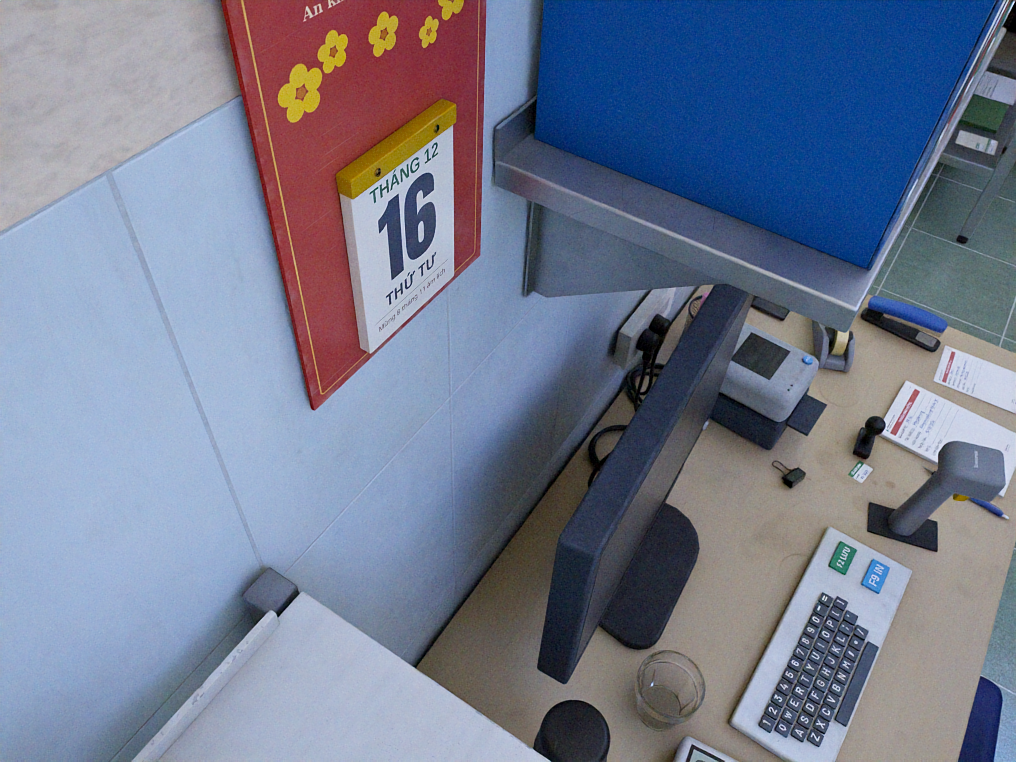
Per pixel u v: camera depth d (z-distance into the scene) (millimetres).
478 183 641
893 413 1409
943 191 3138
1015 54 3433
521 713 1057
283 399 559
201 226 424
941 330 1484
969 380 1476
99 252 377
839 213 570
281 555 654
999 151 2789
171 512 508
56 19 315
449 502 940
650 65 579
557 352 1040
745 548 1230
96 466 436
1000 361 1511
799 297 578
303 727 546
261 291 489
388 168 505
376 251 540
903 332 1540
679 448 1022
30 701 474
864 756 1038
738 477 1316
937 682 1106
